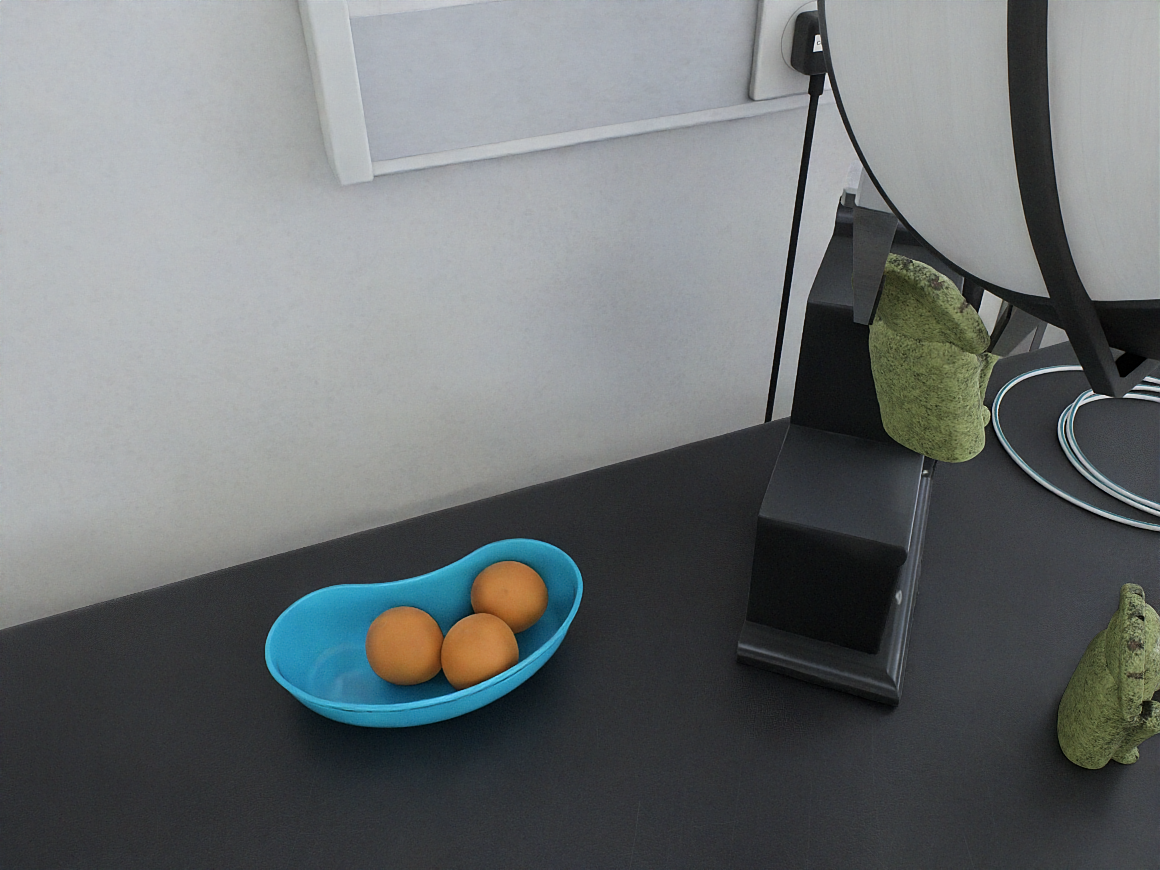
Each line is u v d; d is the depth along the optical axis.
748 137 0.784
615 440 0.930
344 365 0.764
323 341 0.744
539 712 0.594
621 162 0.752
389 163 0.630
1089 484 0.759
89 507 0.752
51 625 0.653
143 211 0.636
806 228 0.865
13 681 0.616
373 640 0.582
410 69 0.598
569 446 0.912
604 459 0.940
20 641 0.642
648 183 0.773
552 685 0.610
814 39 0.656
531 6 0.604
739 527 0.724
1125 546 0.706
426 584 0.625
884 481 0.588
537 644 0.632
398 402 0.806
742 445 0.802
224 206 0.654
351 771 0.561
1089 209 0.108
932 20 0.112
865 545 0.551
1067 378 0.873
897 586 0.647
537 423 0.879
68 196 0.613
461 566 0.635
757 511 0.738
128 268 0.654
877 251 0.401
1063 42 0.099
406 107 0.612
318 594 0.614
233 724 0.588
